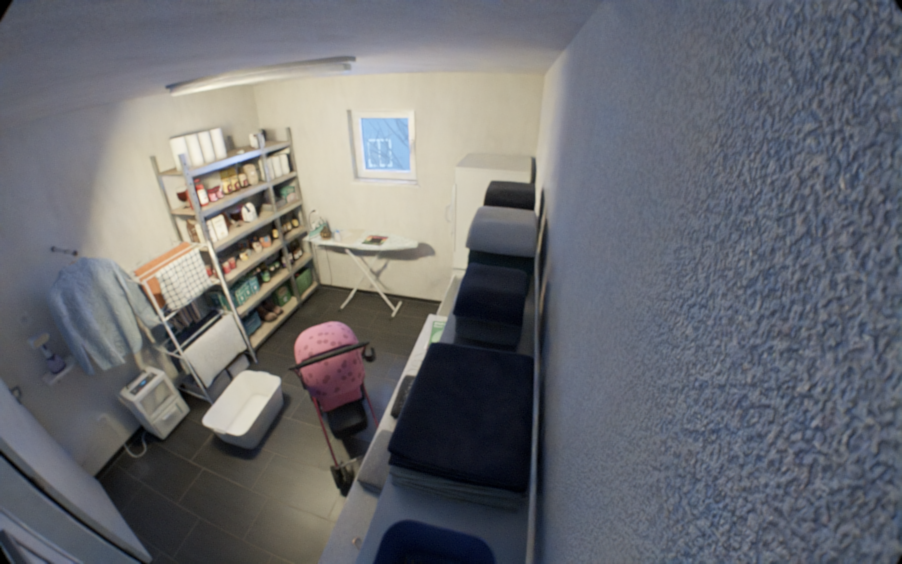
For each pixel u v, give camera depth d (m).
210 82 1.382
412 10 0.536
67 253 1.428
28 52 0.280
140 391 1.975
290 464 2.135
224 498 1.868
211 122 2.570
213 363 2.441
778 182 0.098
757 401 0.098
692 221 0.163
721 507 0.103
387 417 1.514
